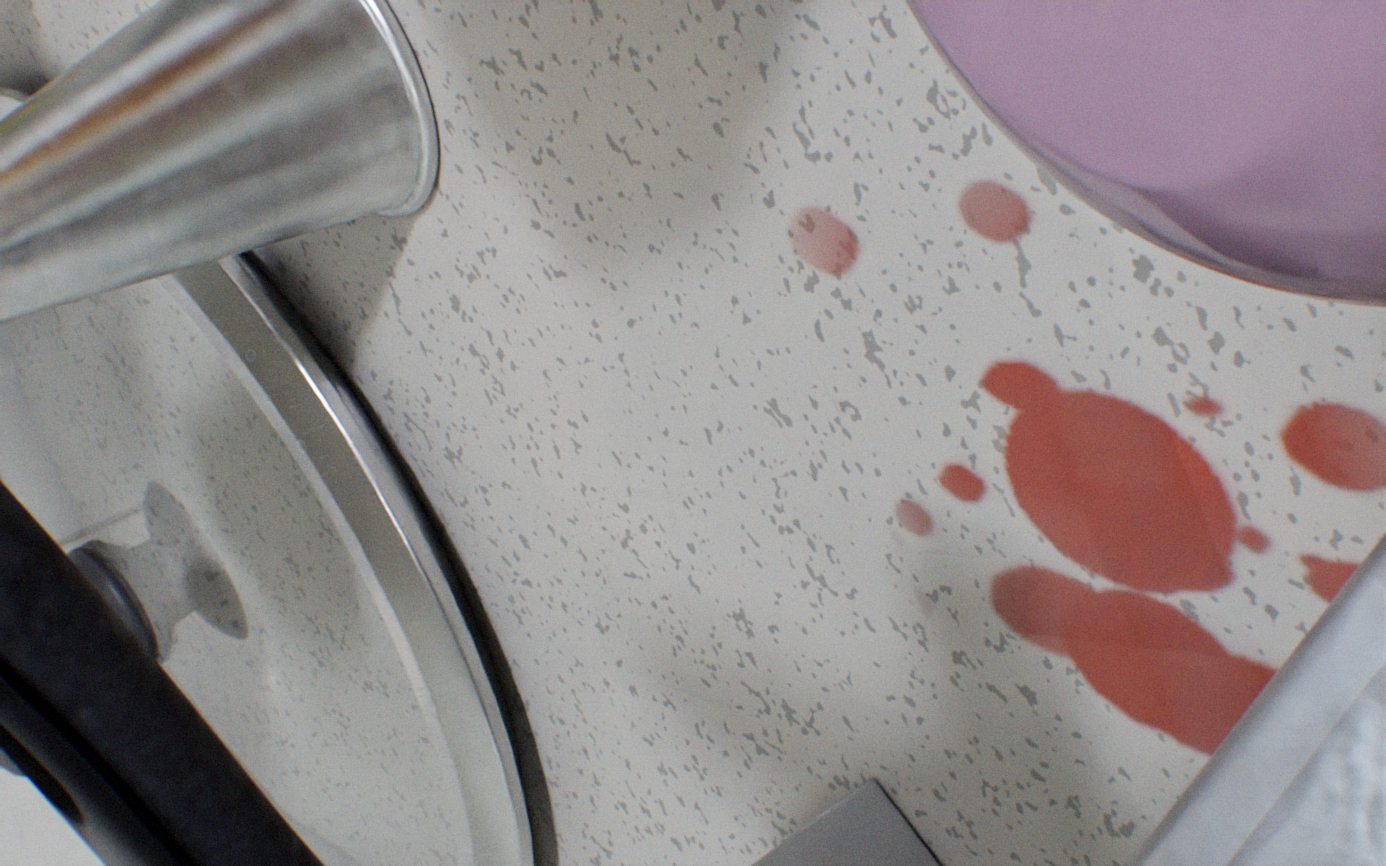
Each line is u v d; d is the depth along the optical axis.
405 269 0.384
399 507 0.408
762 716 0.367
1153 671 0.289
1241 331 0.252
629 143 0.320
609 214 0.332
